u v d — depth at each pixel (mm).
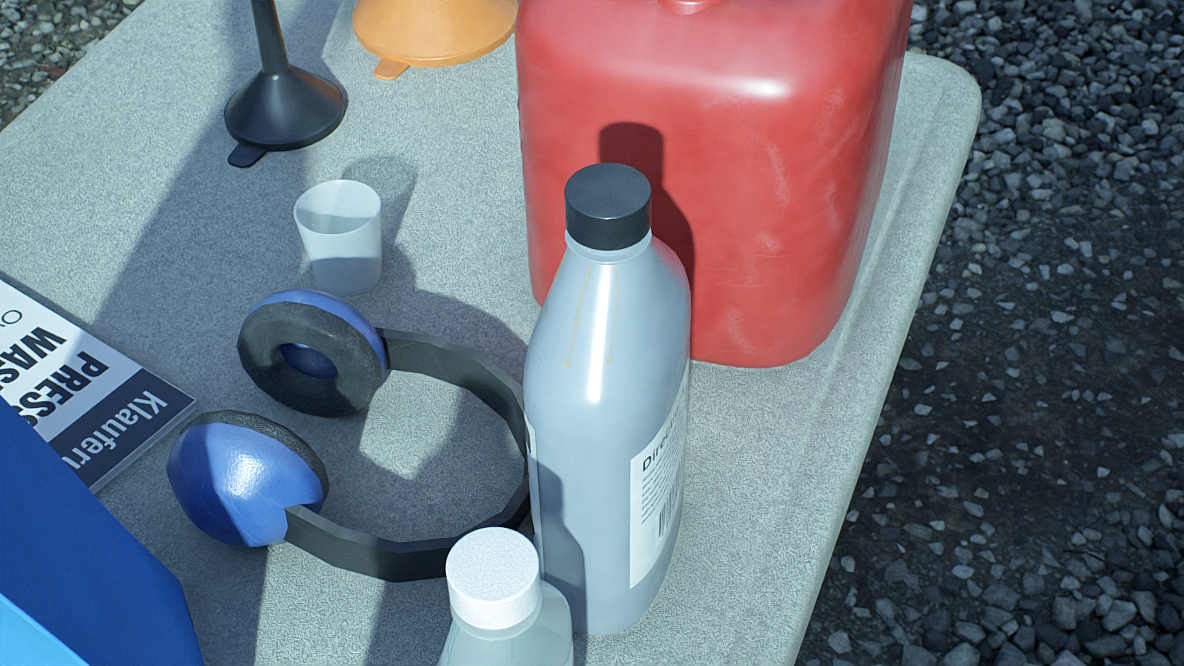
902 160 923
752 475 745
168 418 773
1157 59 2272
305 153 941
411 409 782
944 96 970
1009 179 2064
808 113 668
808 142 680
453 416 778
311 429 774
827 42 666
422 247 874
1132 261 1938
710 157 692
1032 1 2379
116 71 1010
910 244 867
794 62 662
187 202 908
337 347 731
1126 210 2010
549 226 767
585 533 618
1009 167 2092
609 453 580
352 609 693
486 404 773
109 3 2435
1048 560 1608
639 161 708
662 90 675
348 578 706
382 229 886
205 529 692
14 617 512
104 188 920
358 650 677
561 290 572
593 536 619
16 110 2229
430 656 674
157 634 629
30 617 499
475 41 1007
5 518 520
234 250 876
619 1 678
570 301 567
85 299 848
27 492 554
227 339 823
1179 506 1654
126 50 1028
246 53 1022
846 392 784
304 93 944
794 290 749
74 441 763
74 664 532
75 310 842
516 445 763
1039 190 2047
